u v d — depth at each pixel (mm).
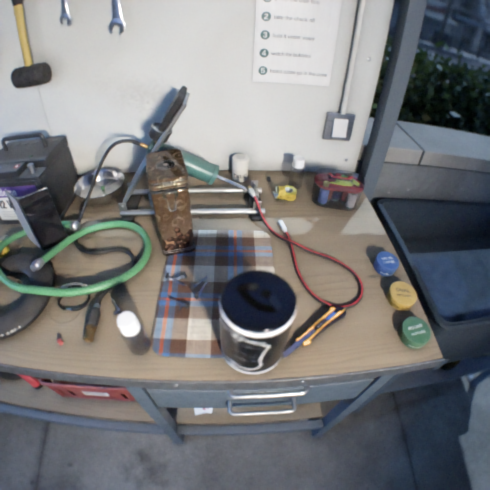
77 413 993
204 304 590
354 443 1128
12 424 1079
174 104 575
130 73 710
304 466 1067
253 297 427
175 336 537
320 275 653
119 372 482
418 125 1094
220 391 654
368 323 566
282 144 883
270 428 1021
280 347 449
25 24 572
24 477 919
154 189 553
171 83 740
